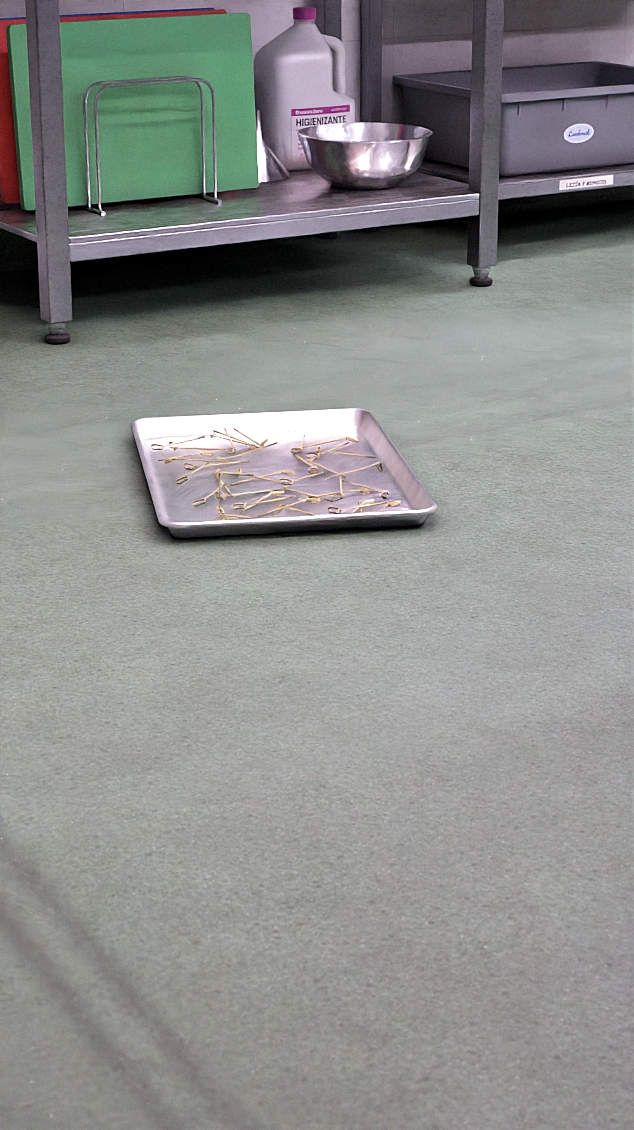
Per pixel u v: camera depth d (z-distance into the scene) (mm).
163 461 2645
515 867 1611
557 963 1474
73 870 1607
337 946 1497
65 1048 1372
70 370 3096
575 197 4445
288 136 3800
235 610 2142
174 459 2626
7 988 1443
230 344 3251
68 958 1482
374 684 1956
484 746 1823
